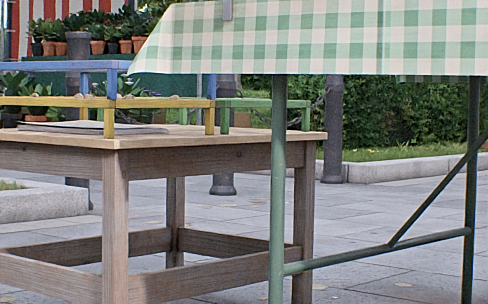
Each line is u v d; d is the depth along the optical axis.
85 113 2.467
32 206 4.000
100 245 2.542
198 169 2.135
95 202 4.722
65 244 2.452
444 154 7.015
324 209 4.611
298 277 2.451
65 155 2.053
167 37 1.756
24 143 2.148
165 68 1.758
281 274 1.664
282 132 1.646
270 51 1.601
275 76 1.641
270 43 1.601
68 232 3.724
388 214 4.458
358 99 7.238
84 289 2.029
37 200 4.019
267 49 1.605
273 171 1.652
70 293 2.061
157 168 2.039
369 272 3.010
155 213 4.351
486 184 6.017
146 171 2.015
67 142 2.002
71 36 4.332
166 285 2.079
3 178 4.587
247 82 43.368
